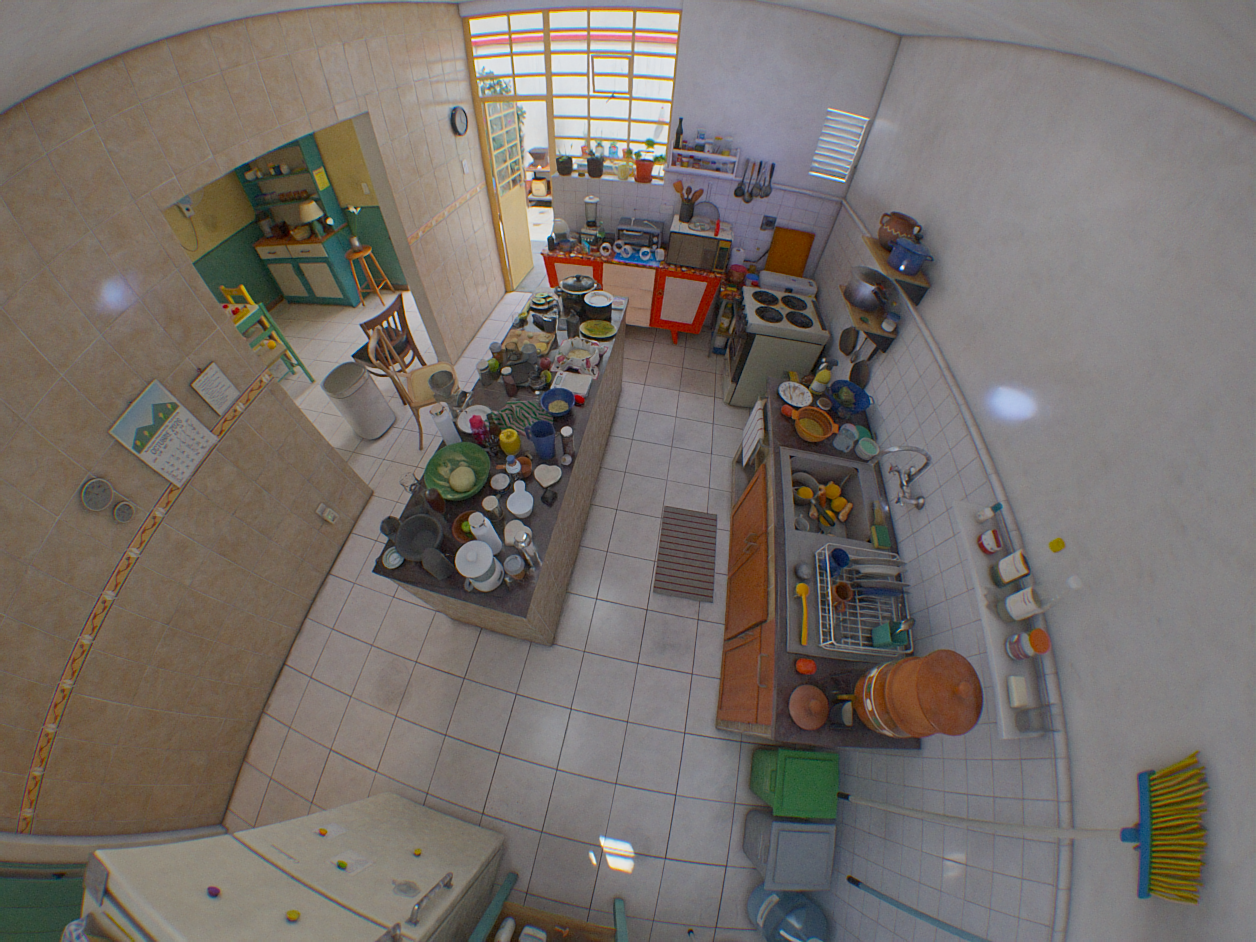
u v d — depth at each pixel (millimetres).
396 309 2644
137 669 1001
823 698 1172
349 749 1655
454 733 1767
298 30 1102
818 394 2081
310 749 1621
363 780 1572
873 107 2029
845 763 1440
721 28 1893
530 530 1562
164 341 1072
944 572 1216
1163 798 261
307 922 473
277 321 3935
